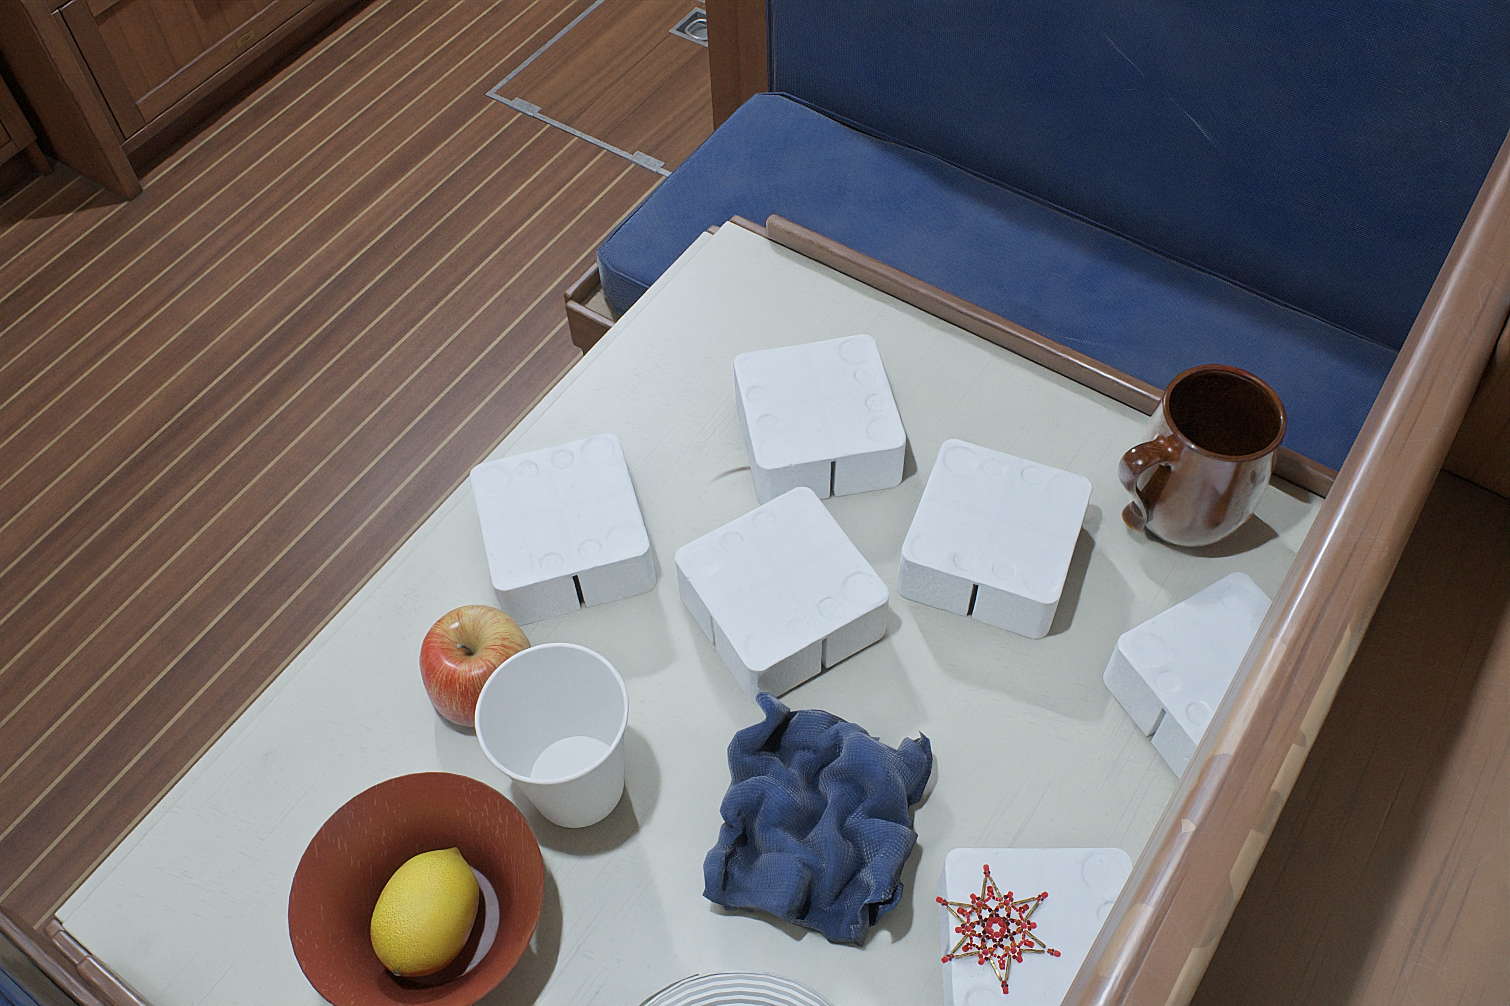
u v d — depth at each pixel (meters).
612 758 0.771
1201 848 0.141
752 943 0.796
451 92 2.400
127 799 1.639
